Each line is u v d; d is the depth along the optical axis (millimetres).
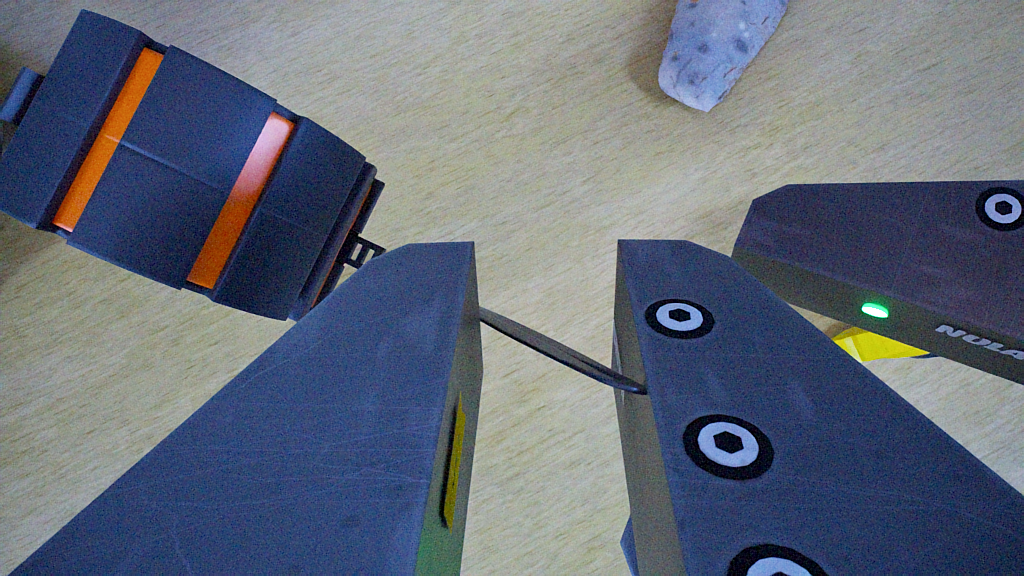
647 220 389
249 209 144
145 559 56
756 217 126
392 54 410
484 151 397
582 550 353
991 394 368
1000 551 53
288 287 156
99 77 133
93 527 59
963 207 118
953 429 365
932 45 410
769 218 125
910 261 117
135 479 63
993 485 59
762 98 403
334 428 68
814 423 66
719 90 387
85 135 132
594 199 391
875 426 65
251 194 144
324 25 414
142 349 375
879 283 117
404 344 79
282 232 148
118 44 134
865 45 410
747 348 76
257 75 407
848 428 65
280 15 415
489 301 380
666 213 389
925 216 119
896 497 58
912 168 394
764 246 124
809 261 121
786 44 410
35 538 356
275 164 145
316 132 147
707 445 63
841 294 125
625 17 414
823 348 76
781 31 412
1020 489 358
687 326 79
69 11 416
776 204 126
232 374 372
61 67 137
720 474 60
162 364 373
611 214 389
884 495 58
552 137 399
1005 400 368
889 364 372
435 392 72
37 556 56
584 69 407
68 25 415
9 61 410
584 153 397
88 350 375
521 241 386
